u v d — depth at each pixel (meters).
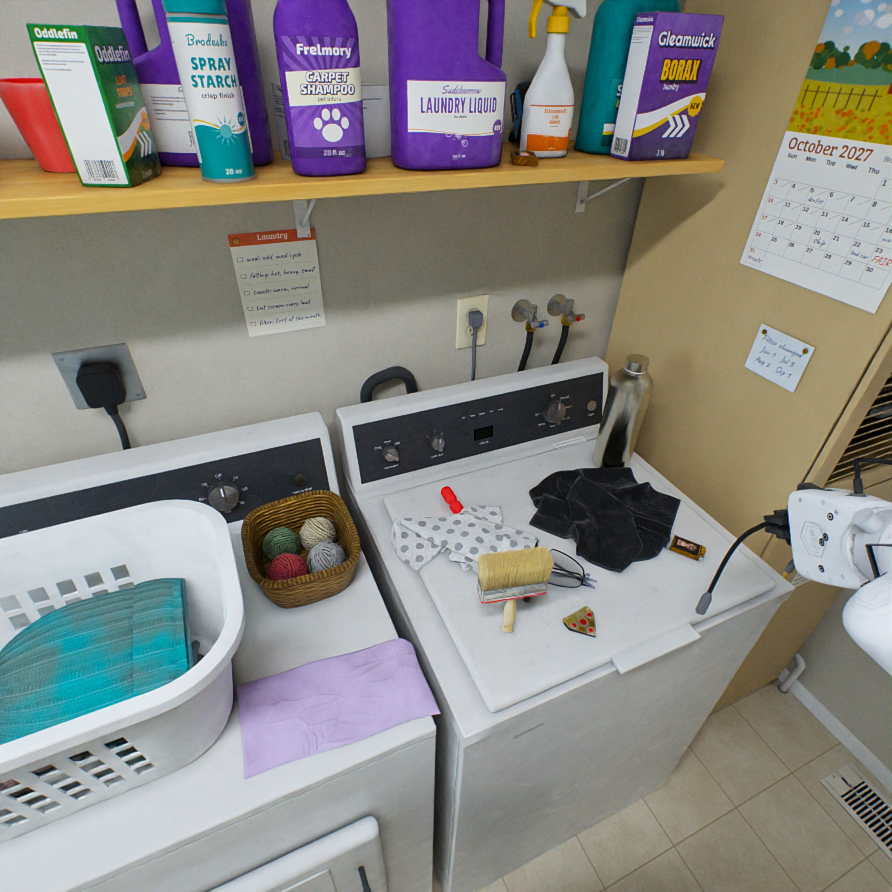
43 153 0.664
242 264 0.954
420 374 1.248
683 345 1.183
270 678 0.806
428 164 0.749
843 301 0.860
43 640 0.696
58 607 0.763
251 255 0.952
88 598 0.760
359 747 0.738
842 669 1.606
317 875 0.797
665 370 1.249
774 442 1.033
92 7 0.704
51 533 0.719
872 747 1.575
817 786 1.557
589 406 1.329
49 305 0.871
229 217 0.906
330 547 0.938
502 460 1.264
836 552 0.545
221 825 0.668
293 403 1.155
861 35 0.758
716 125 0.993
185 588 0.789
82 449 1.025
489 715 0.778
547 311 1.296
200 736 0.684
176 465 0.975
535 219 1.143
